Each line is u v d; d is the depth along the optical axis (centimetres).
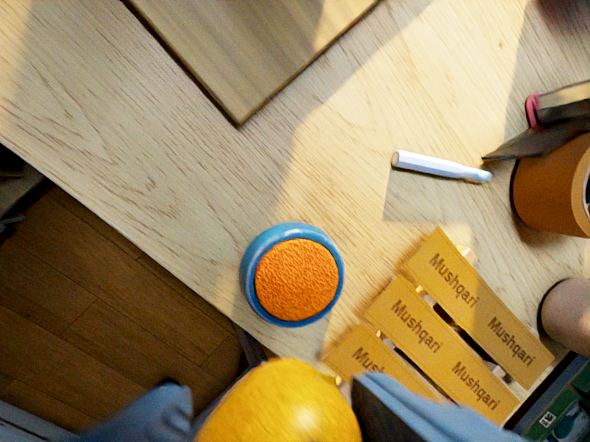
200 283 22.7
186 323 113.1
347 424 6.5
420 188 26.0
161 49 19.5
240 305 23.7
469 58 25.1
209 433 7.0
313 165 23.3
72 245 99.2
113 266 103.4
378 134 24.2
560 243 31.3
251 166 22.2
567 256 31.8
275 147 22.4
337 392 7.5
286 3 19.7
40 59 18.1
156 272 107.3
